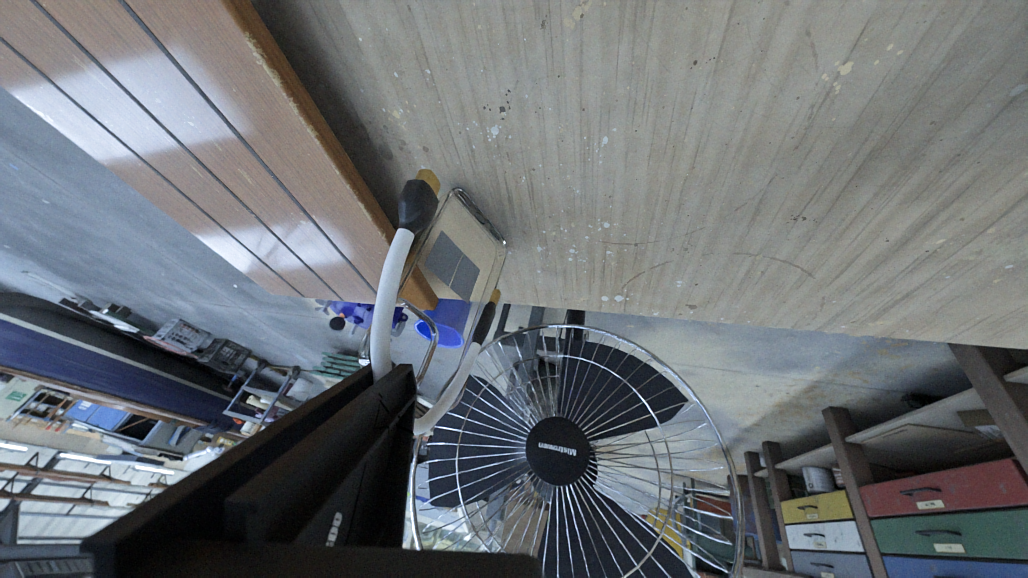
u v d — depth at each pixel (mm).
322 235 278
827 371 1587
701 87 162
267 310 2806
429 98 199
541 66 171
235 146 218
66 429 8746
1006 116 144
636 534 379
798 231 212
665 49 153
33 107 235
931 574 1236
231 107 193
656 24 147
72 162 1682
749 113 166
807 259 228
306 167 218
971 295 220
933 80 140
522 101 187
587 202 233
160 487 10714
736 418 2295
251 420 3864
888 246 206
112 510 10192
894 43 134
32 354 3381
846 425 1776
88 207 2049
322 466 65
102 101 214
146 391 3922
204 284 2662
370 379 109
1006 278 205
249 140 210
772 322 289
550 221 255
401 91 199
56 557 3880
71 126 242
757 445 2625
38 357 3400
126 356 3949
